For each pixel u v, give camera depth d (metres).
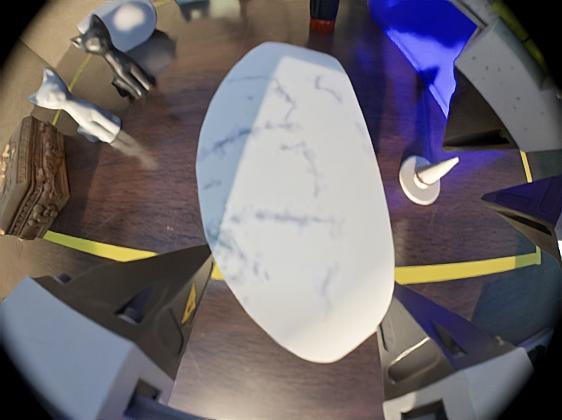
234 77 0.092
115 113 0.201
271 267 0.072
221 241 0.076
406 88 0.172
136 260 0.059
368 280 0.068
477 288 0.127
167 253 0.070
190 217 0.163
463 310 0.125
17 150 0.120
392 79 0.175
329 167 0.078
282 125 0.083
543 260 0.115
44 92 0.095
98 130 0.168
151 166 0.177
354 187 0.075
